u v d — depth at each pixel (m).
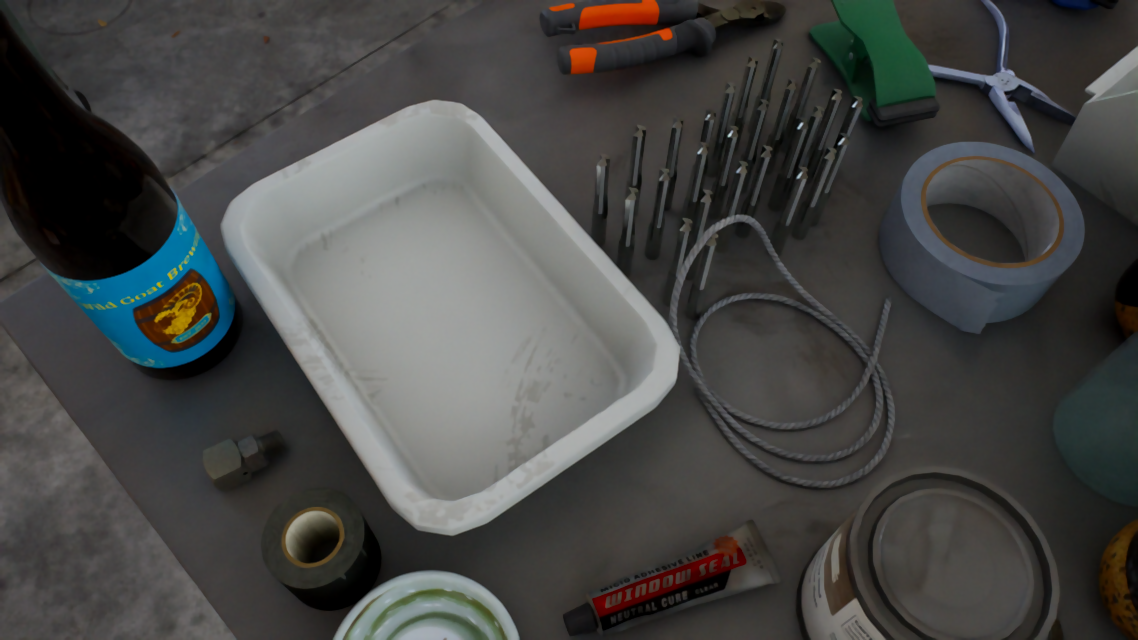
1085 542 0.484
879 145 0.627
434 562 0.476
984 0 0.696
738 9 0.678
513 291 0.560
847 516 0.491
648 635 0.458
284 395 0.524
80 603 1.280
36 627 1.262
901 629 0.369
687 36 0.653
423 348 0.539
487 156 0.563
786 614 0.464
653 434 0.514
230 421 0.516
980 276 0.518
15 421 1.421
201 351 0.512
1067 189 0.551
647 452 0.508
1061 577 0.475
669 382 0.477
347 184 0.571
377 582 0.470
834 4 0.634
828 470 0.504
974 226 0.592
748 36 0.681
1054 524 0.489
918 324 0.553
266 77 1.808
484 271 0.567
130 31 1.871
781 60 0.668
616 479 0.500
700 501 0.494
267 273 0.513
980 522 0.390
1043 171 0.558
